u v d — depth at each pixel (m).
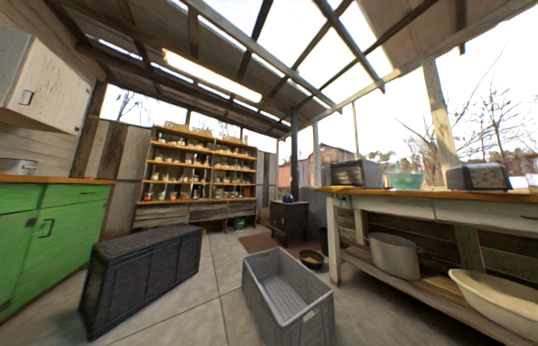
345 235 1.692
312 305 0.612
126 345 0.627
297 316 0.558
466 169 0.769
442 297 0.712
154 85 2.001
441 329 0.730
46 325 0.707
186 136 2.194
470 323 0.576
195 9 1.015
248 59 1.510
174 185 2.131
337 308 0.844
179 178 2.063
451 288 0.775
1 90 0.790
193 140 2.371
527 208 0.466
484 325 0.565
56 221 0.845
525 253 0.769
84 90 1.268
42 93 0.952
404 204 0.744
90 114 1.700
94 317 0.664
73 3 1.044
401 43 1.277
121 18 1.198
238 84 1.724
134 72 1.648
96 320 0.649
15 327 0.694
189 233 1.106
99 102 1.757
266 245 1.726
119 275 0.731
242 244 1.741
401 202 0.756
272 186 3.233
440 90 1.082
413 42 1.269
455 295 0.723
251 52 1.431
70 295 0.899
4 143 1.011
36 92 0.919
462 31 1.029
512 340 0.510
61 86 1.068
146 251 0.842
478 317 0.600
